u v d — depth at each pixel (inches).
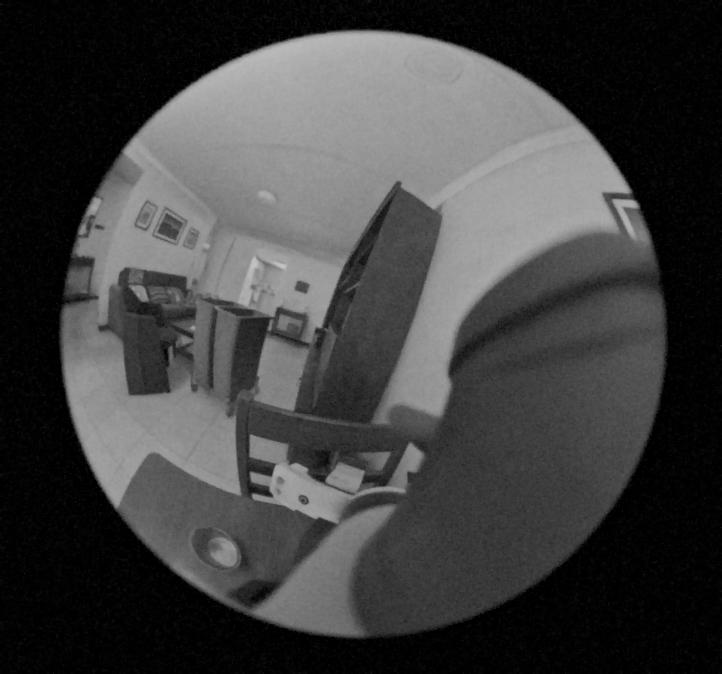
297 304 143.33
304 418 9.76
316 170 33.55
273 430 9.00
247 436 8.37
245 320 33.87
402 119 11.29
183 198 27.15
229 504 3.42
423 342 28.07
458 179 23.18
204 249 194.17
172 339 25.61
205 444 20.11
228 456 21.90
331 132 17.59
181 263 55.02
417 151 19.81
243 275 120.78
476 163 15.70
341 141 20.86
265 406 8.94
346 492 2.66
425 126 11.59
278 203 56.19
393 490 2.37
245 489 7.52
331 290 150.55
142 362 13.43
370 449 11.59
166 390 21.61
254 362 44.71
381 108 9.04
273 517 4.29
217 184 32.62
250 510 3.94
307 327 150.40
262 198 47.71
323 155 26.49
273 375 71.49
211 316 30.32
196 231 55.39
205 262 100.53
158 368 19.04
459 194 25.44
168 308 39.69
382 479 12.35
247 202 54.01
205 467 14.80
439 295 27.27
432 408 20.80
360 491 2.78
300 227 81.18
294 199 52.30
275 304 136.75
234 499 4.01
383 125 14.15
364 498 2.22
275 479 2.62
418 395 24.65
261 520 3.64
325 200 50.96
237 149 16.40
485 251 18.24
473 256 20.64
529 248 10.87
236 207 58.57
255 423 8.56
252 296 207.79
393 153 22.65
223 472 17.08
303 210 61.26
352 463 3.85
